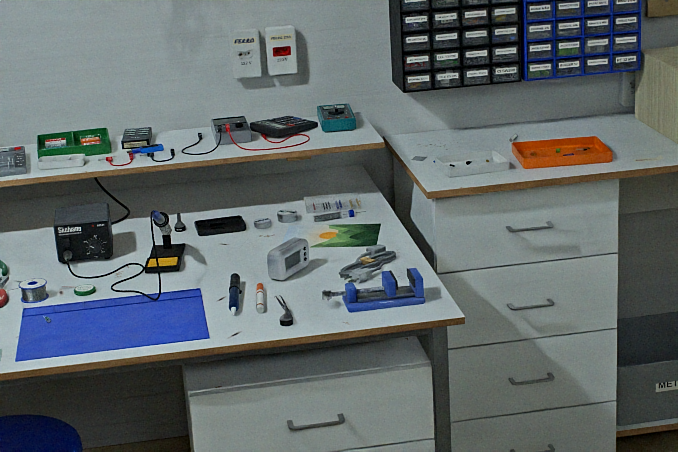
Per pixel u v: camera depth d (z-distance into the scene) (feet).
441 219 9.886
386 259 8.971
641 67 11.031
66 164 9.900
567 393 10.532
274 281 8.793
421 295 8.281
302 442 8.210
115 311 8.440
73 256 9.314
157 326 8.168
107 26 10.558
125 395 11.578
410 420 8.287
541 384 10.467
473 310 10.166
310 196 10.503
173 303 8.511
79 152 10.161
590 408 10.611
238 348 7.869
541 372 10.434
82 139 10.401
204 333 8.023
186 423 11.759
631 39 10.852
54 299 8.717
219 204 10.444
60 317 8.399
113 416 11.621
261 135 10.475
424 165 10.326
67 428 8.987
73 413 11.549
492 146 10.721
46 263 9.385
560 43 10.761
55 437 8.860
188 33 10.683
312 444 8.225
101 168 9.845
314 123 10.574
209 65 10.792
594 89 11.413
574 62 10.832
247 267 9.073
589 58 11.303
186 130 10.761
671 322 11.956
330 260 9.107
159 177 11.016
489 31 10.646
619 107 11.504
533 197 9.954
